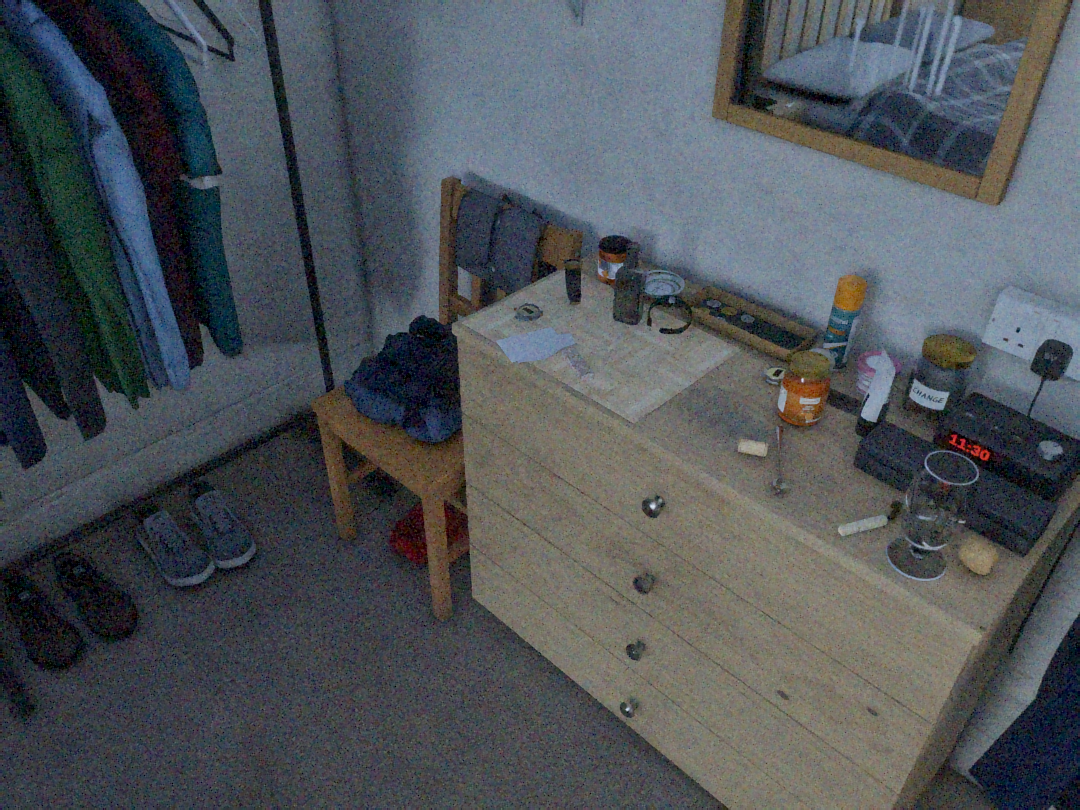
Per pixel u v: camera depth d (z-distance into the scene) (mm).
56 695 1962
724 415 1440
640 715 1800
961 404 1346
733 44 1457
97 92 1455
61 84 1493
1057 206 1239
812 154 1471
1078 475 1332
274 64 1890
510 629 2112
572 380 1510
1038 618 1551
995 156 1244
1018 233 1292
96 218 1530
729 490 1310
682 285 1722
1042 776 1238
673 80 1602
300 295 2567
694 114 1602
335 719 1921
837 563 1229
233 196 2275
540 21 1764
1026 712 1264
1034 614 1553
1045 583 1443
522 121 1925
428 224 2348
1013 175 1262
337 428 2018
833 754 1417
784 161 1514
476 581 2069
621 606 1672
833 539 1226
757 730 1536
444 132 2132
